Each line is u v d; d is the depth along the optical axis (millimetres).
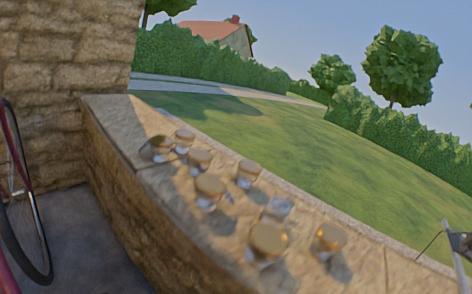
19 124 488
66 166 779
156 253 426
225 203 395
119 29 755
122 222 543
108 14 663
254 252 240
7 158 464
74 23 553
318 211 465
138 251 547
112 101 769
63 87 641
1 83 367
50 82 573
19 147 474
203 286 339
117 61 839
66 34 548
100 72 768
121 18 727
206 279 319
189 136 518
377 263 305
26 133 534
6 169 458
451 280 234
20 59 409
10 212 467
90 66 719
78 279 451
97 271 528
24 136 530
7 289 96
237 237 313
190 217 325
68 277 431
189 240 288
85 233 655
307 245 332
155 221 407
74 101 730
